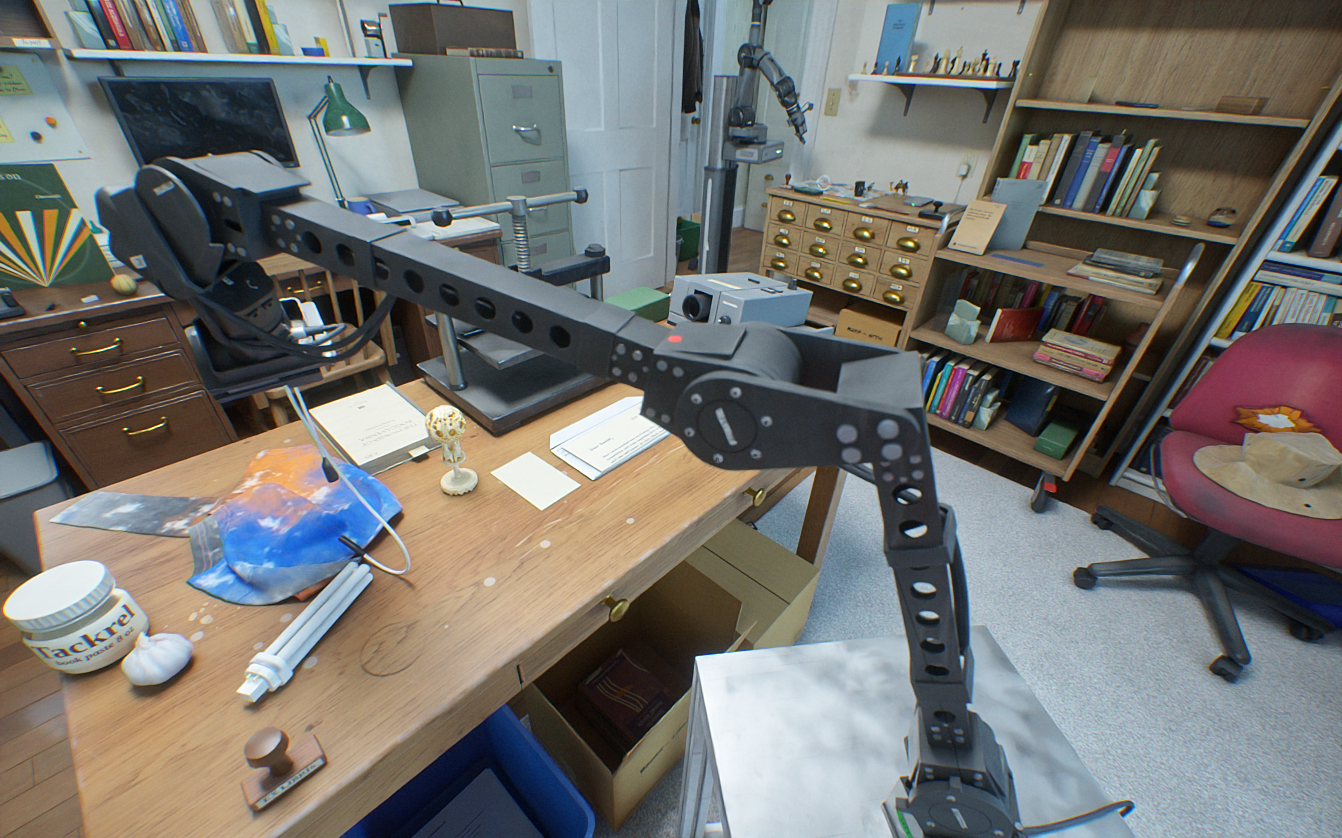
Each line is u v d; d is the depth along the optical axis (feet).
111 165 6.081
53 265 4.981
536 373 3.358
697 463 2.882
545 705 3.625
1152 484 6.785
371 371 7.524
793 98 7.429
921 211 7.007
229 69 6.451
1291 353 4.920
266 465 2.722
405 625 2.008
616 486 2.703
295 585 2.063
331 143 7.474
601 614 2.447
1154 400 7.247
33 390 4.733
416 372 7.976
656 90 10.204
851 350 1.105
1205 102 5.843
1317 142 5.508
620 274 11.513
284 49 6.267
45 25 5.025
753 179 16.588
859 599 5.394
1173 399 6.387
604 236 10.832
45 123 5.614
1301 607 5.094
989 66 6.181
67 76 5.607
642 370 1.099
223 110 6.001
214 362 1.607
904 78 6.681
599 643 4.426
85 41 5.213
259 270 1.427
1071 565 5.878
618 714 3.971
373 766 1.631
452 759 3.795
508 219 7.523
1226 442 5.370
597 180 10.165
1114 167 5.959
